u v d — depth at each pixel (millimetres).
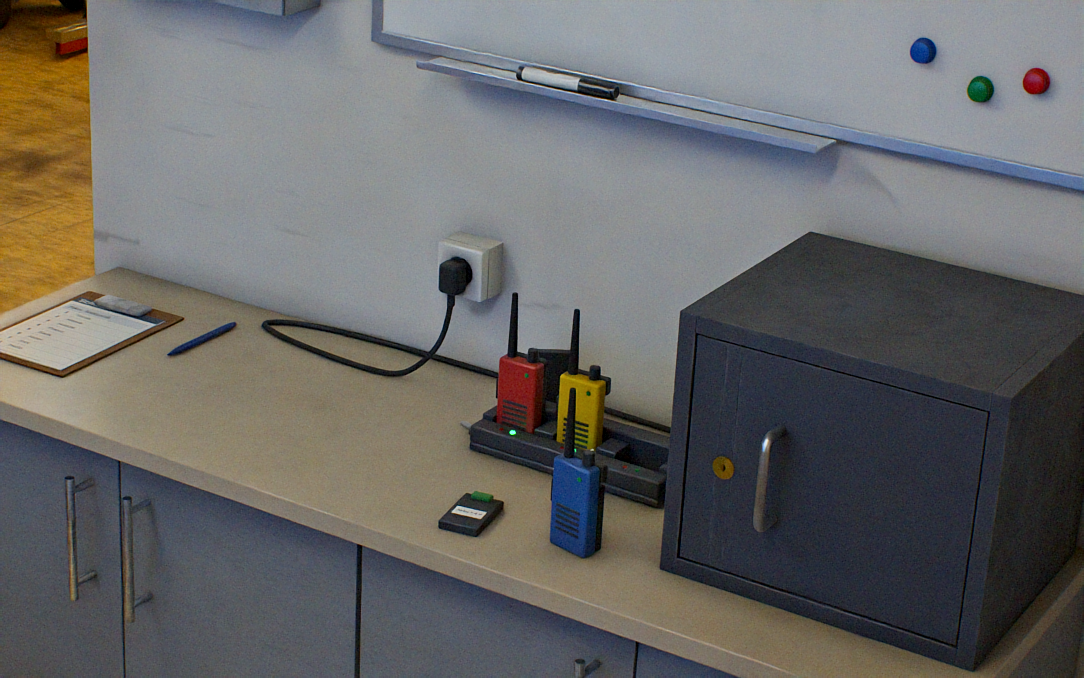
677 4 2470
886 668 2144
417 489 2469
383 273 2840
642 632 2213
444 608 2404
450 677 2430
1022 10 2253
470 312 2782
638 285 2630
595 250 2649
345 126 2802
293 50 2811
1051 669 2356
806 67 2406
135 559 2655
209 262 3003
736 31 2440
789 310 2219
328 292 2902
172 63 2930
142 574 2657
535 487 2488
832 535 2187
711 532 2267
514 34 2602
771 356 2163
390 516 2402
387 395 2714
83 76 6974
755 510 2181
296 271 2921
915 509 2127
